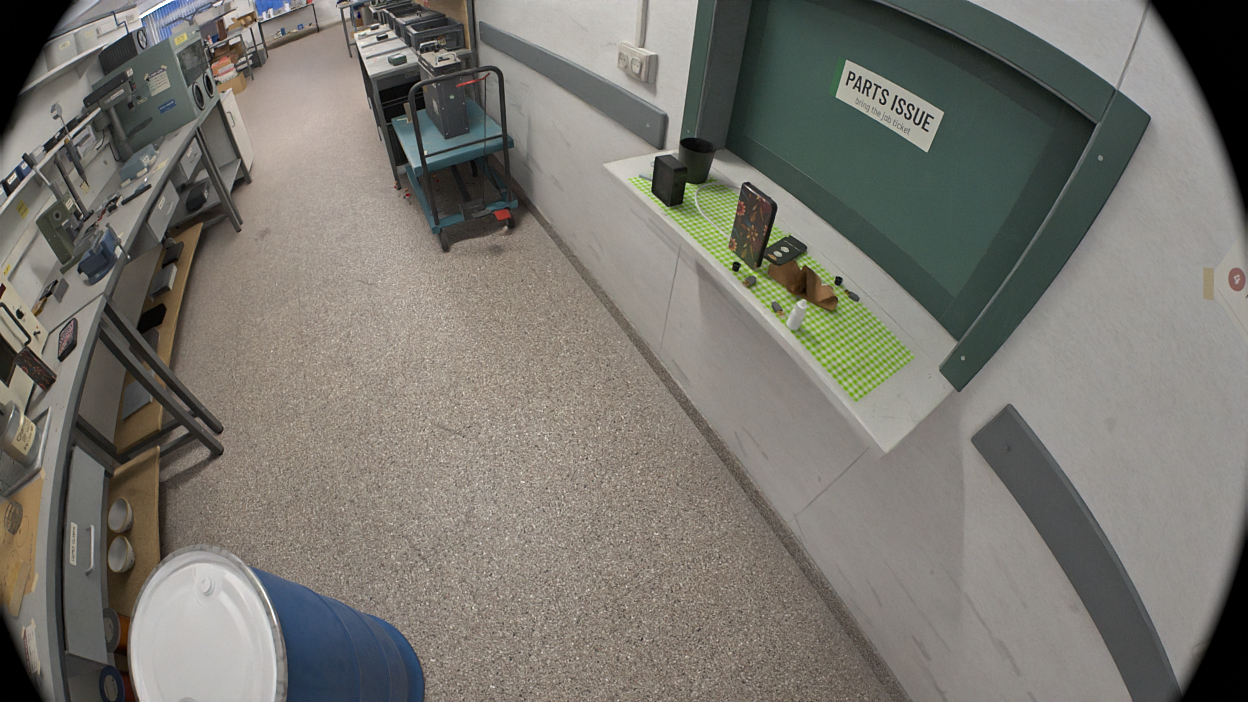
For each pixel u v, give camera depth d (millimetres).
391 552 1371
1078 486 491
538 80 1751
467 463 1590
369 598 1267
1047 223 432
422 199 2276
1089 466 467
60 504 508
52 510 453
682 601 1337
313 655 641
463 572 1356
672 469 1616
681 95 1057
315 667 629
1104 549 431
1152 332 324
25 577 329
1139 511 374
